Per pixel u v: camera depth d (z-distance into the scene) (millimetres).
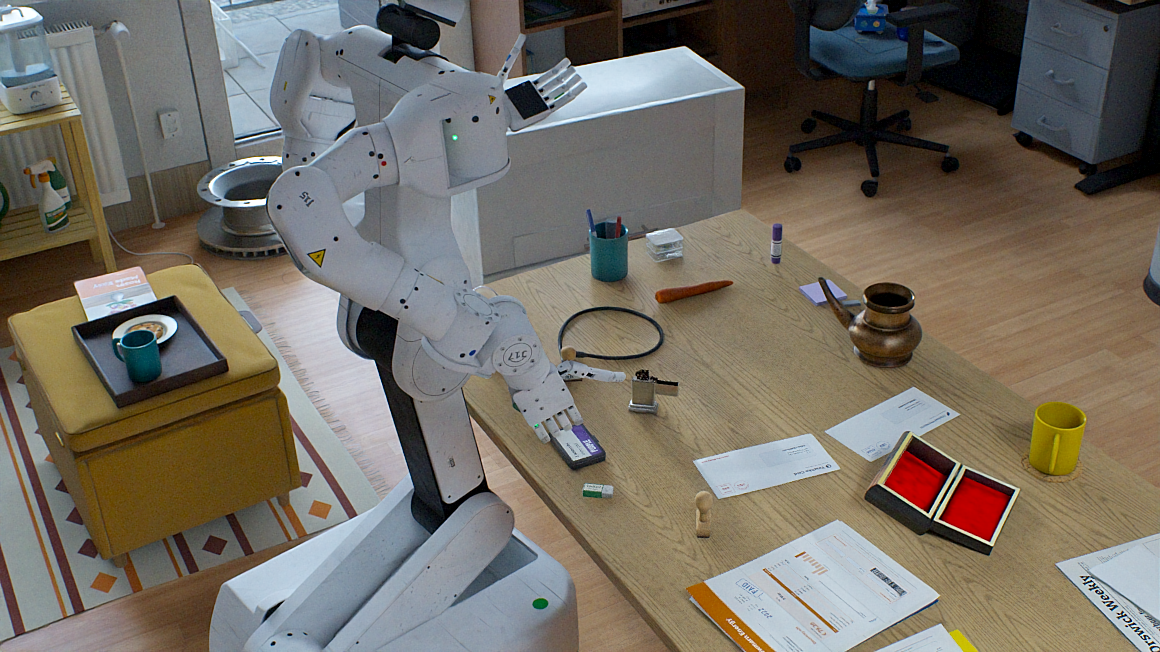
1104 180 4694
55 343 3300
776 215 4653
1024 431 2348
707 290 2769
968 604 2000
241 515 3399
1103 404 3665
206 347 3240
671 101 3565
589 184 3591
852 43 4713
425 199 2188
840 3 4437
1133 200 4648
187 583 3202
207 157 4787
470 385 2530
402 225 2182
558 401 2101
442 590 2527
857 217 4619
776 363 2553
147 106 4604
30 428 3749
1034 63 4844
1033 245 4411
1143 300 4102
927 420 2383
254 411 3214
